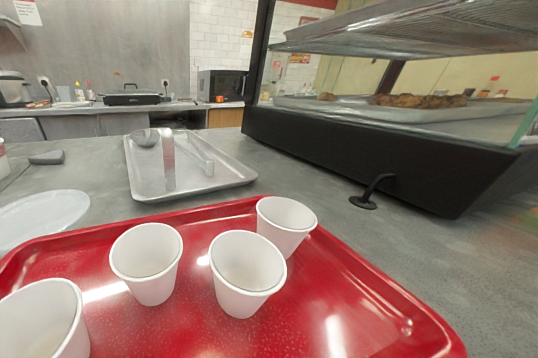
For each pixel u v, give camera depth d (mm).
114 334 120
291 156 427
